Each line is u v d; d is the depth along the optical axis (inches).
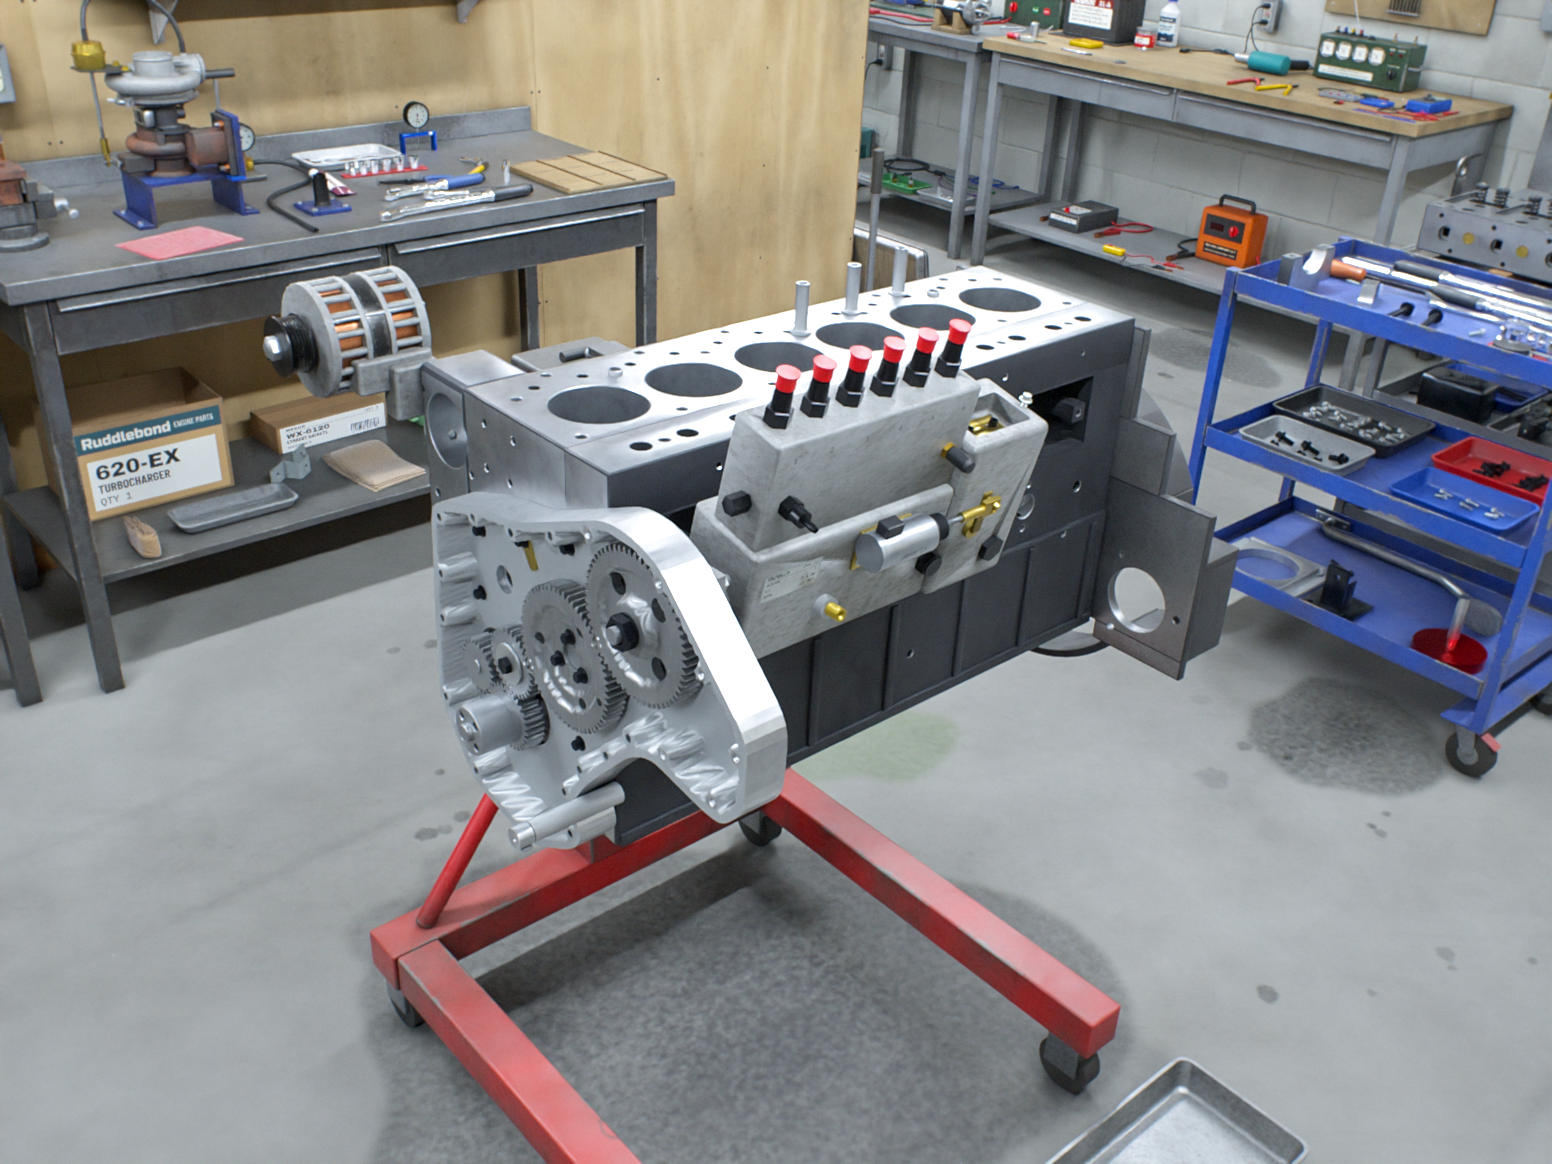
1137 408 72.86
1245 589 128.44
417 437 145.19
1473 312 116.66
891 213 266.46
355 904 100.03
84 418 131.80
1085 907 103.01
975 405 58.21
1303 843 110.42
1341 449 125.67
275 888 101.09
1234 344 210.77
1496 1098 89.35
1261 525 140.47
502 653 59.73
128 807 108.10
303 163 134.67
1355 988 97.13
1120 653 133.65
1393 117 179.61
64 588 135.63
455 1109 85.20
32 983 92.39
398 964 86.28
